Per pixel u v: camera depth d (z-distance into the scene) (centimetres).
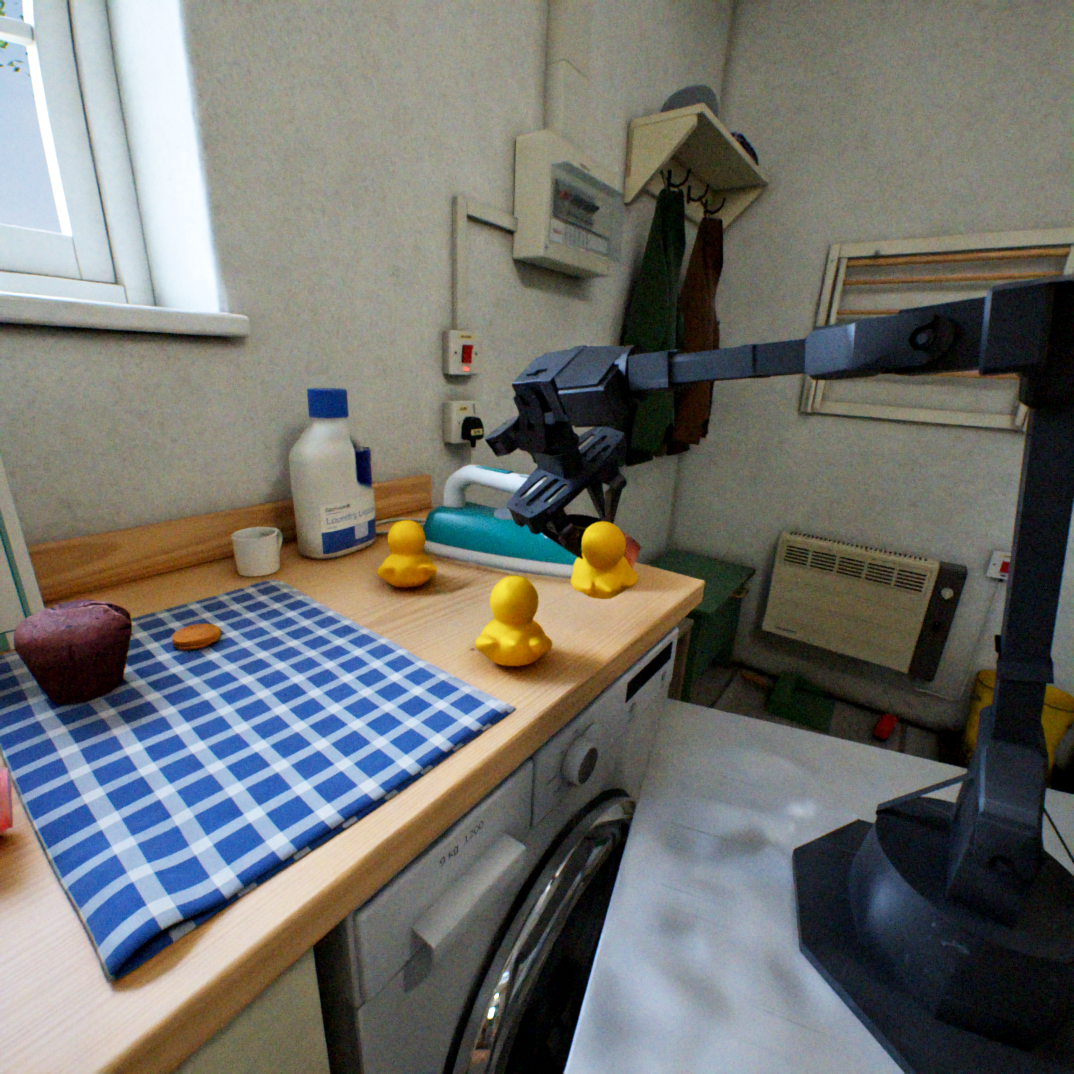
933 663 180.2
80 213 78.7
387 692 50.7
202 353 74.6
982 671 176.6
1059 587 29.2
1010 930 32.2
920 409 173.3
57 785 38.1
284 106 76.0
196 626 58.0
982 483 169.8
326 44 78.7
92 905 29.6
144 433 71.1
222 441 79.4
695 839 47.4
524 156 112.4
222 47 68.6
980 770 32.1
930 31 152.8
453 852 45.8
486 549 81.4
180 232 76.8
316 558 82.4
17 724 44.0
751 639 227.5
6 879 31.5
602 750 68.7
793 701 208.6
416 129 93.7
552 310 136.4
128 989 26.5
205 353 74.9
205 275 75.4
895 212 166.7
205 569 77.2
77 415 65.1
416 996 46.9
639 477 200.6
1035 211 149.1
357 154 86.1
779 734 61.8
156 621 61.2
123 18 72.5
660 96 154.8
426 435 111.8
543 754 55.6
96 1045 24.2
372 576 77.7
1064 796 54.3
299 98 77.3
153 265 84.1
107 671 47.1
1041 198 147.8
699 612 178.7
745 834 48.1
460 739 44.8
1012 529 168.1
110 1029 24.9
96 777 38.9
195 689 49.6
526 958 55.7
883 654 188.9
